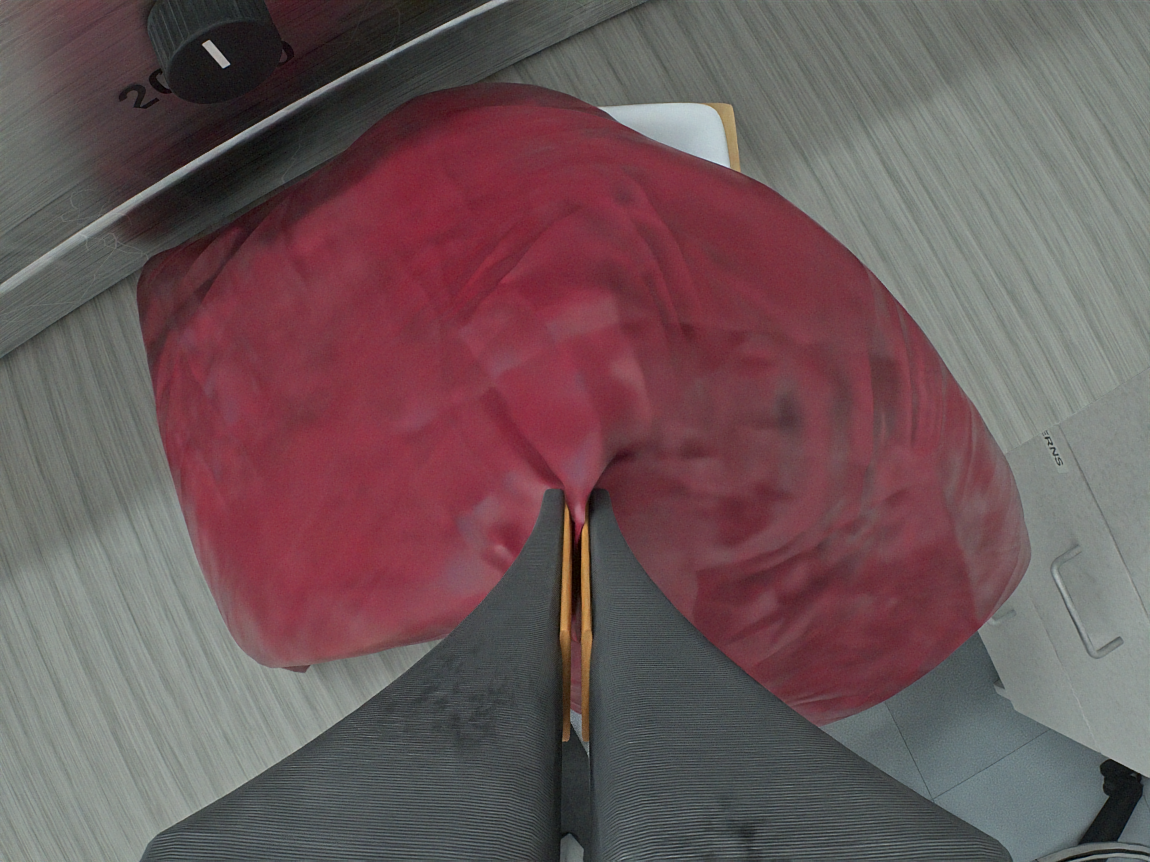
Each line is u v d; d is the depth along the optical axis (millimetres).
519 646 97
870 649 244
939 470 216
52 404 272
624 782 78
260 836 69
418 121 205
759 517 172
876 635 241
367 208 192
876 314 196
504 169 180
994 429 256
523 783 78
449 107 205
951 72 267
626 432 134
